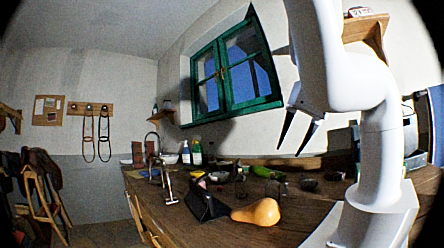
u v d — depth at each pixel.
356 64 0.079
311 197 0.288
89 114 1.209
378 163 0.076
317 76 0.102
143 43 1.500
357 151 0.310
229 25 1.050
